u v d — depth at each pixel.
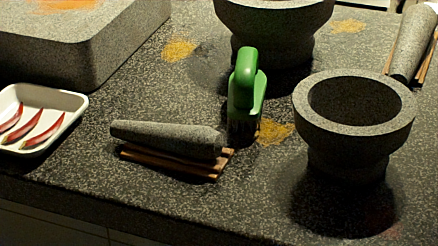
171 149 0.788
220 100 0.916
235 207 0.734
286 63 0.974
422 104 0.896
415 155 0.804
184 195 0.752
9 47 0.932
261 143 0.831
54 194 0.781
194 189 0.761
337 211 0.725
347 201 0.738
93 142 0.841
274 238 0.693
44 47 0.907
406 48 0.934
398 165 0.788
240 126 0.863
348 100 0.804
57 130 0.823
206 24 1.112
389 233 0.695
